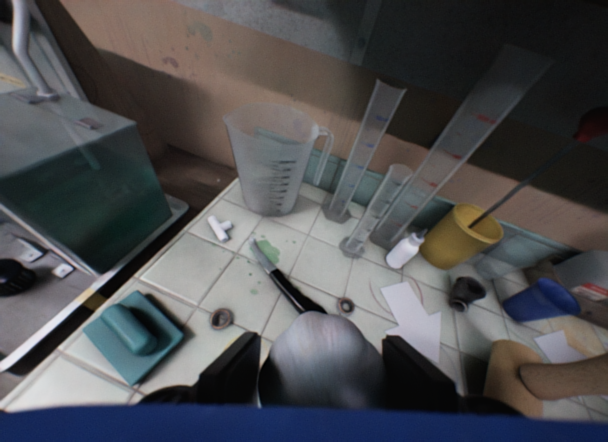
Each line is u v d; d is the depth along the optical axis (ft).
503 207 1.500
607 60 0.924
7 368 0.876
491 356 1.117
